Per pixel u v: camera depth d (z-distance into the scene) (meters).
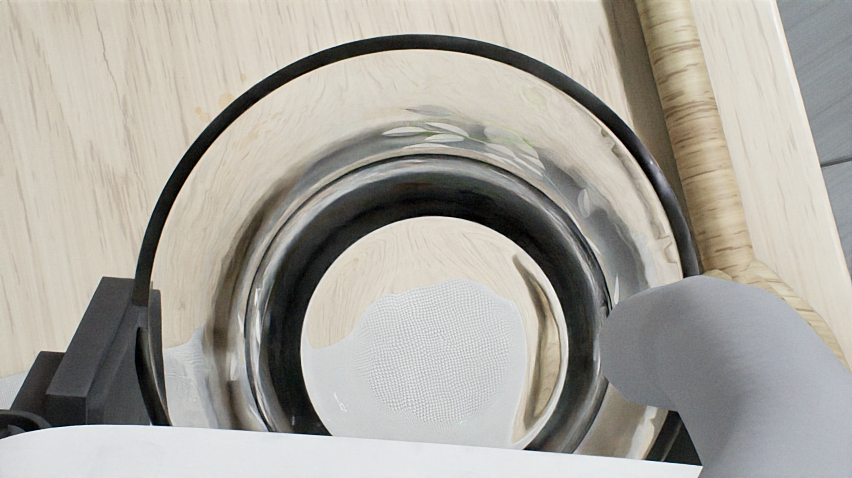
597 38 0.488
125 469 0.157
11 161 0.485
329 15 0.490
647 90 0.486
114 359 0.207
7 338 0.477
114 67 0.488
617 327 0.061
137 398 0.225
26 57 0.489
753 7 0.489
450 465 0.163
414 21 0.489
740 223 0.465
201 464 0.159
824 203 0.480
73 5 0.491
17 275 0.480
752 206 0.480
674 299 0.053
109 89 0.487
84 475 0.156
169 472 0.157
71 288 0.479
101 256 0.480
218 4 0.491
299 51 0.488
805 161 0.482
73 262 0.480
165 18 0.490
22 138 0.486
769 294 0.051
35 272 0.480
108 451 0.161
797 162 0.482
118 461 0.159
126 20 0.490
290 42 0.489
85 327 0.213
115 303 0.221
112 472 0.157
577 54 0.487
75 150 0.485
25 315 0.478
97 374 0.202
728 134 0.483
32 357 0.476
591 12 0.489
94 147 0.485
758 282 0.461
